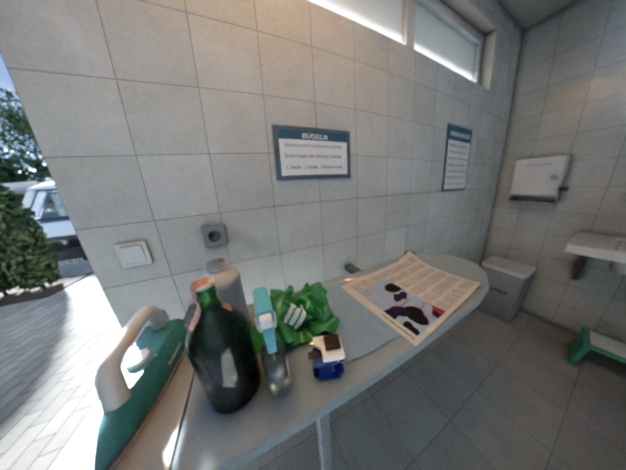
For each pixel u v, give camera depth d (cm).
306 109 60.7
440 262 72.2
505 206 145.0
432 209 108.0
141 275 50.3
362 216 83.3
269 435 22.6
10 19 29.5
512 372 95.7
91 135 38.8
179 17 40.4
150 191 46.9
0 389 96.8
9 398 92.0
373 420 81.8
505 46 107.6
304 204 69.1
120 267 47.4
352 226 82.0
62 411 86.5
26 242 203.7
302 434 78.2
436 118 91.4
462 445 69.2
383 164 81.8
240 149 54.8
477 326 132.3
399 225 96.7
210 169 52.4
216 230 56.1
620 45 82.6
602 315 102.9
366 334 39.5
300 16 52.3
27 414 84.5
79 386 99.8
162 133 45.0
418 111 84.3
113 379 22.5
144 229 48.2
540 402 79.9
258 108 54.1
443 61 97.2
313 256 76.4
